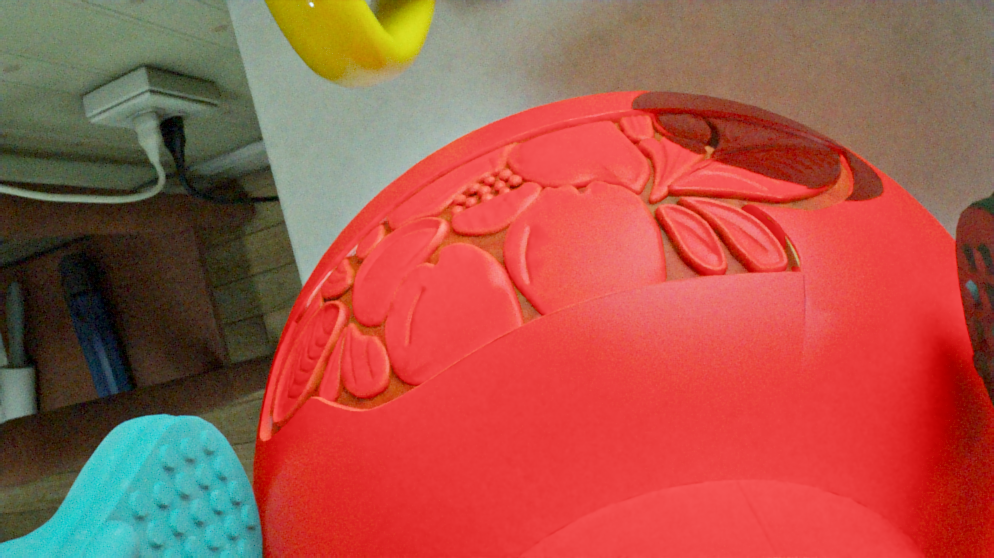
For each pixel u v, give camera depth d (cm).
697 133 9.6
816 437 7.0
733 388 7.3
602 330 8.0
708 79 22.1
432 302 9.3
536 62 24.7
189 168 112.7
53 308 117.0
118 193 93.4
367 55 16.5
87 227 87.9
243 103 90.0
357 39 16.1
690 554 6.2
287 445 10.3
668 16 22.8
